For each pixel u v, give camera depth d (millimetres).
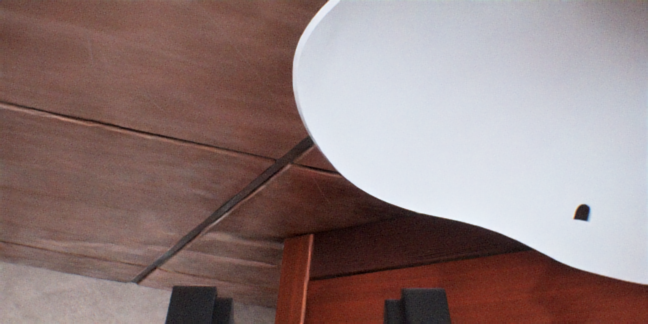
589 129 265
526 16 237
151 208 449
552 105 260
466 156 265
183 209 445
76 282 596
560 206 275
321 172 382
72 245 528
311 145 358
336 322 430
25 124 366
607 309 338
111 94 332
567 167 271
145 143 371
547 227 277
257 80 309
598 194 274
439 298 139
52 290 591
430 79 245
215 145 366
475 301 379
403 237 416
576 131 265
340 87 234
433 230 405
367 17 222
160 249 516
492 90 254
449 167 264
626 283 335
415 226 412
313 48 221
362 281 425
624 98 258
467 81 249
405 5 223
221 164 384
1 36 299
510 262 372
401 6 223
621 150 267
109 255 540
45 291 590
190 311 136
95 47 299
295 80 224
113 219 473
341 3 214
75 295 595
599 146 267
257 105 327
